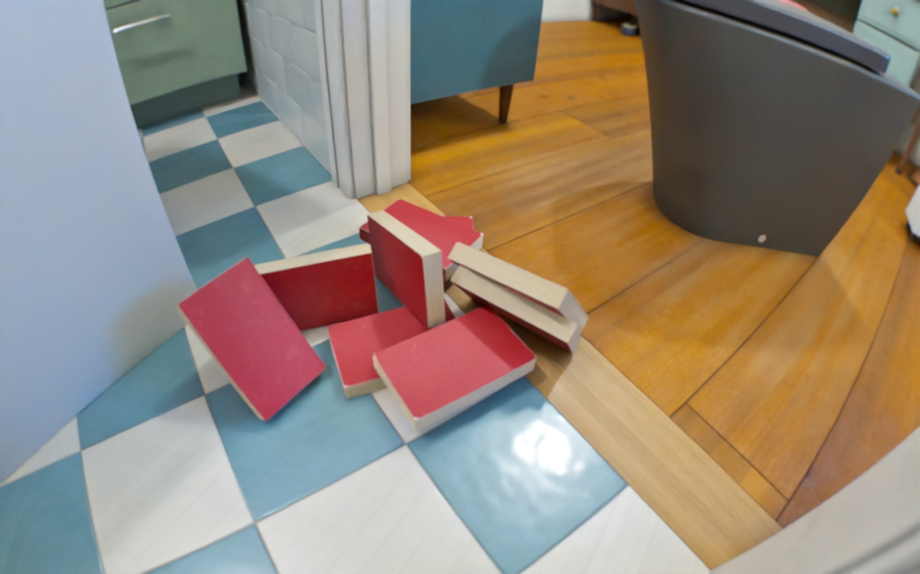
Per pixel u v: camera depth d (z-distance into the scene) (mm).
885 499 173
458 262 617
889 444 511
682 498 487
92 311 501
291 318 640
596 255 813
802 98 587
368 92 779
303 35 835
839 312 727
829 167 671
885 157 619
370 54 725
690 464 520
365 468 515
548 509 484
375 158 869
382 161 878
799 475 495
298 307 633
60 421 499
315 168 1004
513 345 592
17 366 421
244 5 1146
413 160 1037
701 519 466
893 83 513
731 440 542
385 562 436
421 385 543
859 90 544
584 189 977
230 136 1135
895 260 875
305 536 450
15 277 390
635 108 1381
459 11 876
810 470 498
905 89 512
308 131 1027
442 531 464
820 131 622
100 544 405
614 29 2356
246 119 1215
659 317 706
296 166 1010
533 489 502
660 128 805
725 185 755
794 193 734
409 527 466
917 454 171
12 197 357
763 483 492
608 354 649
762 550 315
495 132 1165
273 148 1077
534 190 962
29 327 424
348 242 814
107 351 542
